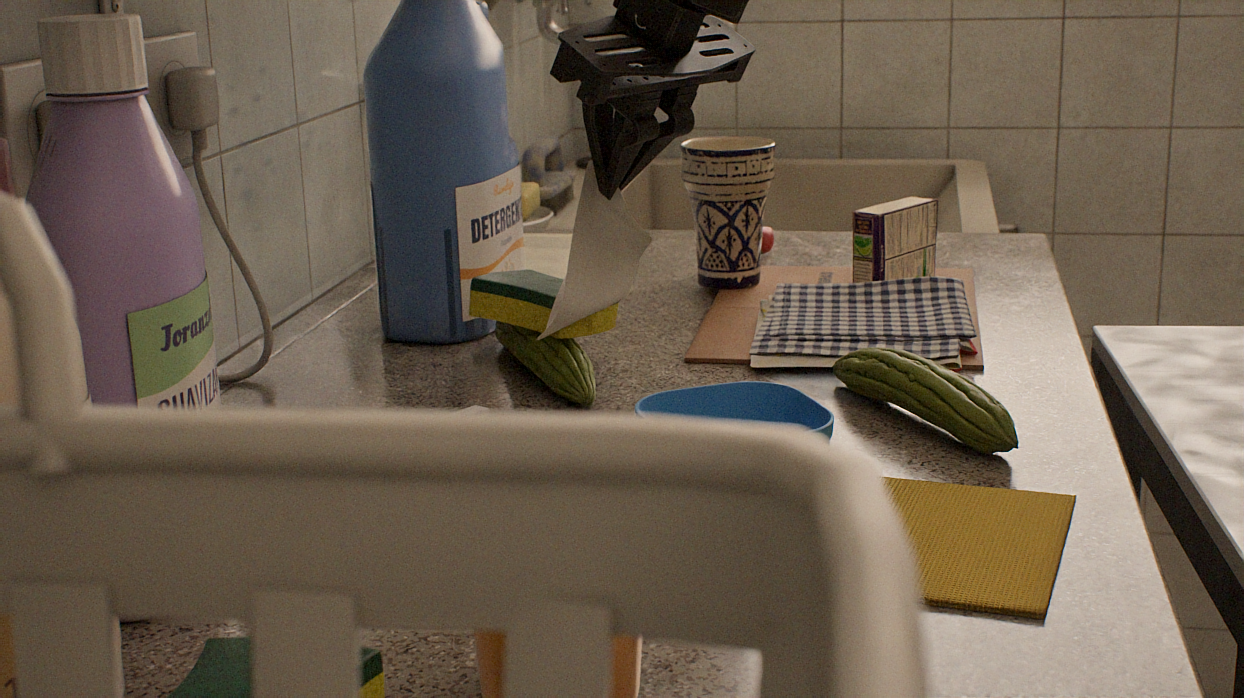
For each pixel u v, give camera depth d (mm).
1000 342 1157
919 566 767
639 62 947
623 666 611
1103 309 2249
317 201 1340
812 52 2224
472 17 1177
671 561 250
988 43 2177
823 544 212
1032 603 724
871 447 944
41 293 259
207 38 1126
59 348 260
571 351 1055
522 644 259
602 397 1054
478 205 1178
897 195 2191
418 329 1188
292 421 256
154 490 261
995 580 749
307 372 1131
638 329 1220
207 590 265
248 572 263
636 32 969
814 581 233
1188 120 2157
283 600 262
